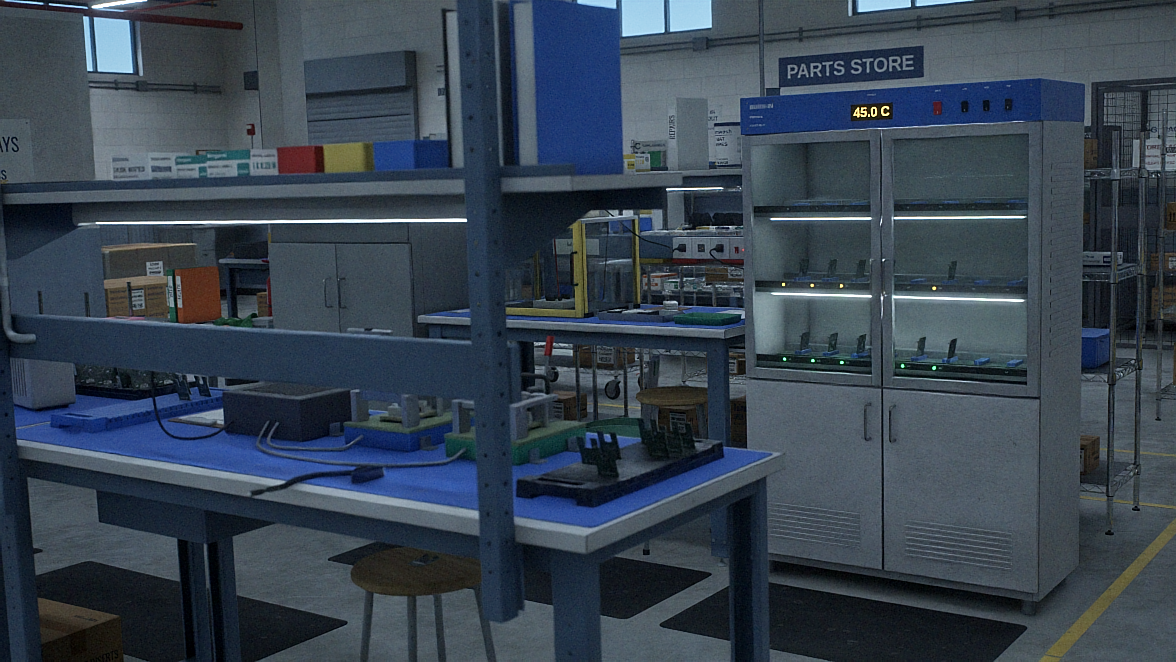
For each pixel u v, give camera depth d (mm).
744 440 6356
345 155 2564
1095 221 10051
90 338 2919
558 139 2263
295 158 2645
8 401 3109
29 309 9374
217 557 3838
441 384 2336
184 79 17339
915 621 4367
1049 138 4236
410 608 2953
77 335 2945
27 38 9271
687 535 5519
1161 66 11146
